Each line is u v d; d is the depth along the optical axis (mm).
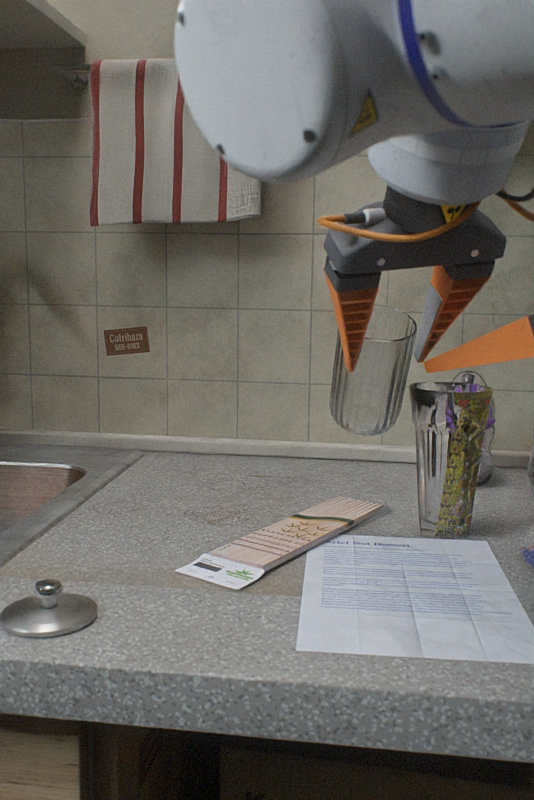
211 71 339
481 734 467
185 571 645
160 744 687
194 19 331
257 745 723
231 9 315
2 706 508
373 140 352
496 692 469
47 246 1077
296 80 310
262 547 687
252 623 556
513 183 983
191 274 1056
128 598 596
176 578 636
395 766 695
